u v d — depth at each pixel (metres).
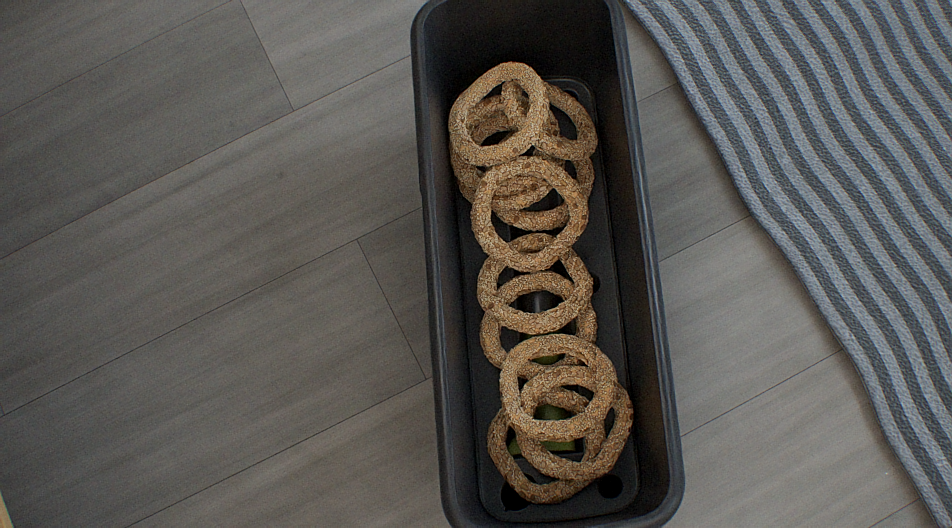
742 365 1.237
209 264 1.312
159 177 1.350
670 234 1.288
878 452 1.198
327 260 1.304
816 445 1.205
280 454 1.239
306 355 1.272
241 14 1.411
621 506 1.148
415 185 1.325
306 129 1.356
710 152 1.315
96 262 1.322
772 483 1.196
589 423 1.113
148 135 1.368
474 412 1.184
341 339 1.275
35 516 1.233
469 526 0.998
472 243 1.243
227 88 1.380
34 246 1.333
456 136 1.214
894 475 1.189
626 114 1.108
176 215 1.333
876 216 1.273
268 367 1.270
